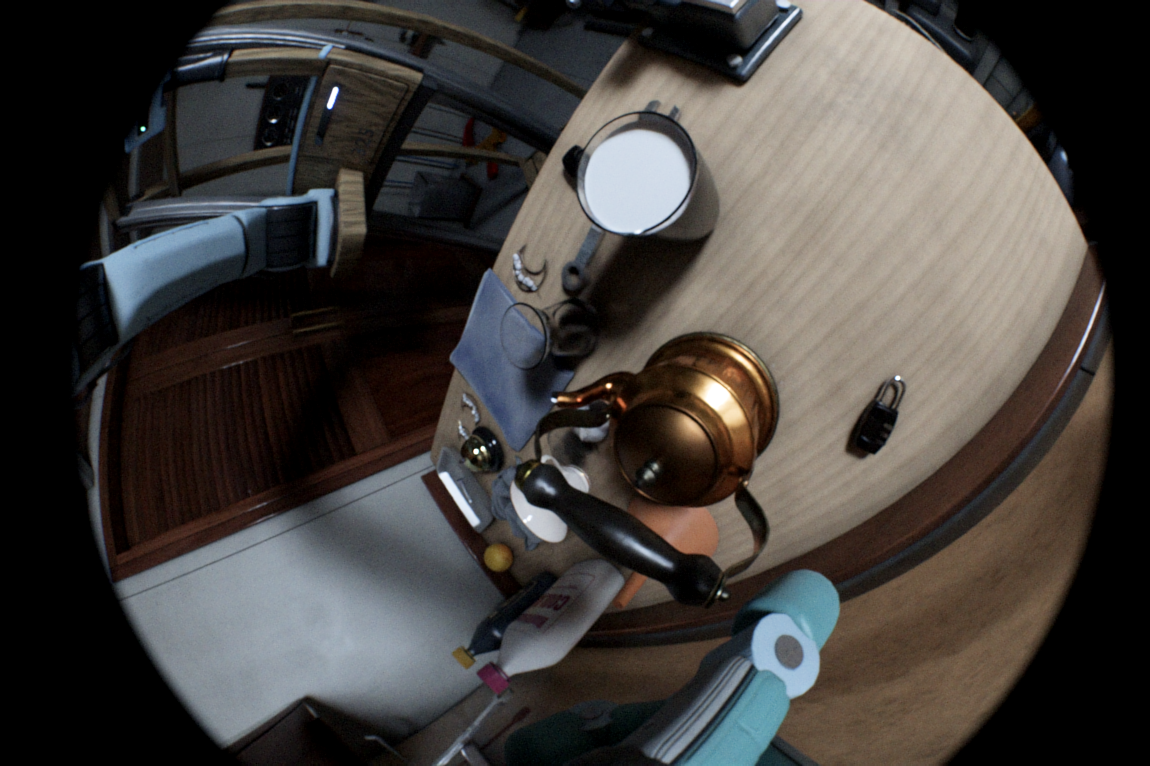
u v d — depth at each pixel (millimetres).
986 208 72
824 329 195
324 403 730
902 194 125
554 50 1085
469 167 1670
